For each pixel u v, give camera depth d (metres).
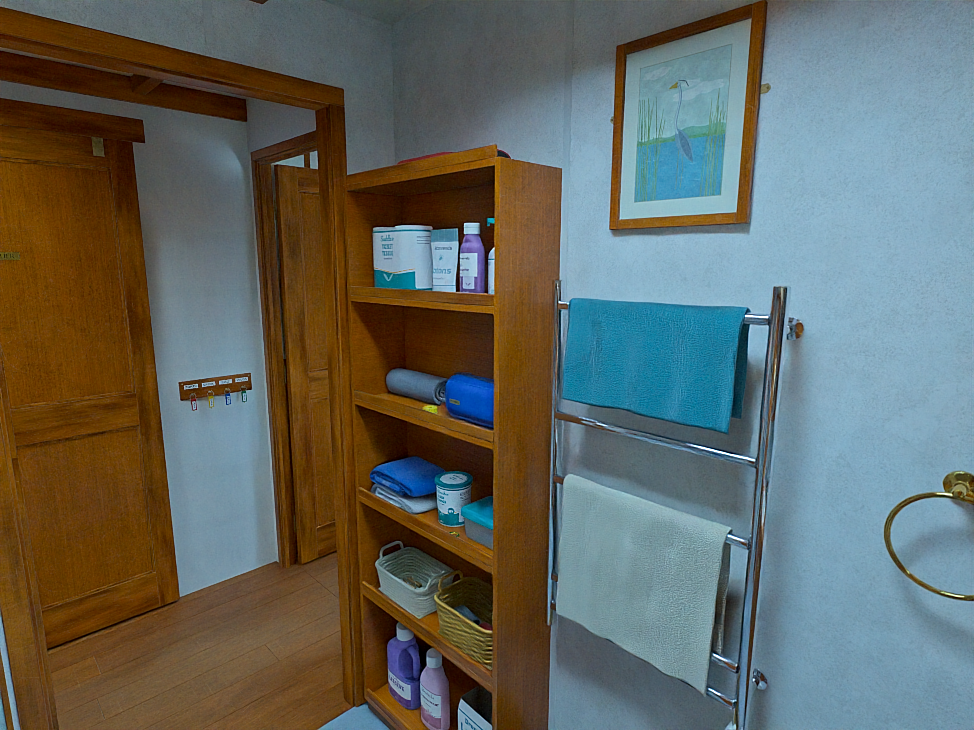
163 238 2.385
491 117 1.486
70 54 1.213
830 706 1.058
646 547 1.187
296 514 2.856
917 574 0.934
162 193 2.360
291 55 1.534
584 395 1.259
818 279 0.985
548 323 1.379
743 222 1.048
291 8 1.518
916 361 0.900
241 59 1.446
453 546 1.478
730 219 1.064
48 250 2.096
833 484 1.008
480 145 1.527
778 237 1.023
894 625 0.967
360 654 1.950
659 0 1.126
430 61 1.628
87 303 2.200
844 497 0.998
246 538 2.811
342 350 1.747
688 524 1.113
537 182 1.286
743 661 1.074
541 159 1.385
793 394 1.037
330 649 2.267
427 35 1.623
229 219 2.560
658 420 1.243
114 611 2.401
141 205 2.313
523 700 1.511
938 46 0.835
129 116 2.245
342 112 1.646
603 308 1.193
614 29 1.203
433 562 1.861
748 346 1.085
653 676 1.336
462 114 1.561
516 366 1.317
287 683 2.086
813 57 0.950
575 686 1.522
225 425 2.667
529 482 1.408
